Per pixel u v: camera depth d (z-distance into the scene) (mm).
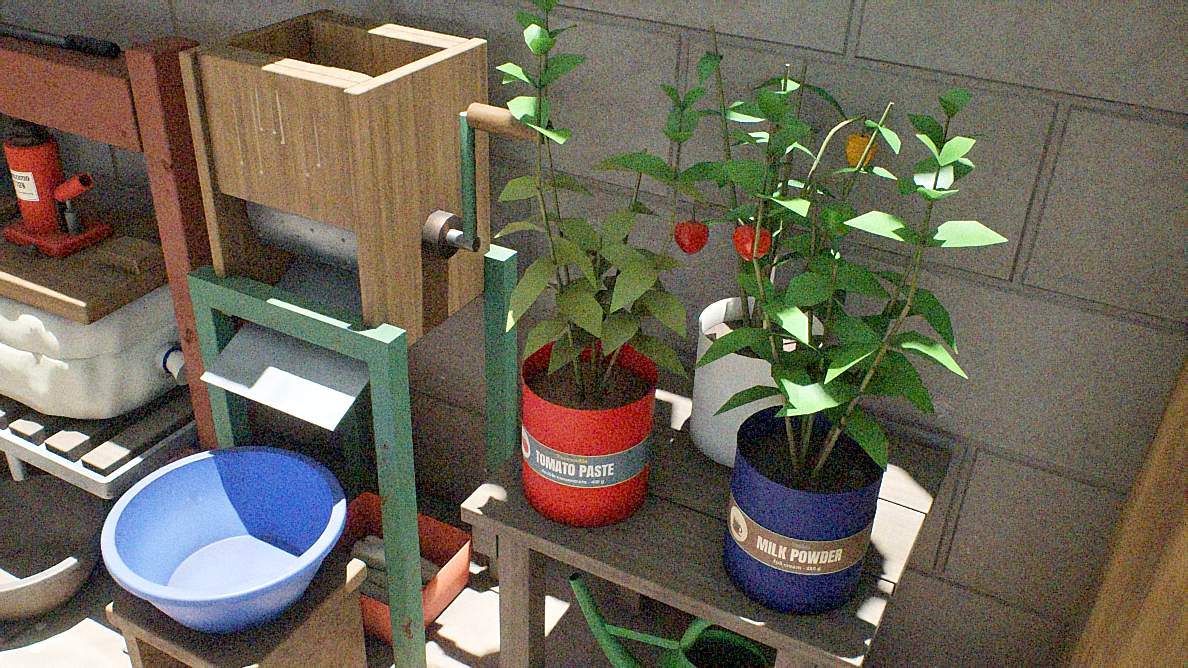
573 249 1062
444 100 1312
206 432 1634
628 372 1296
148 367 1634
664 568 1201
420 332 1409
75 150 2054
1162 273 1202
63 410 1617
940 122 1246
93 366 1581
